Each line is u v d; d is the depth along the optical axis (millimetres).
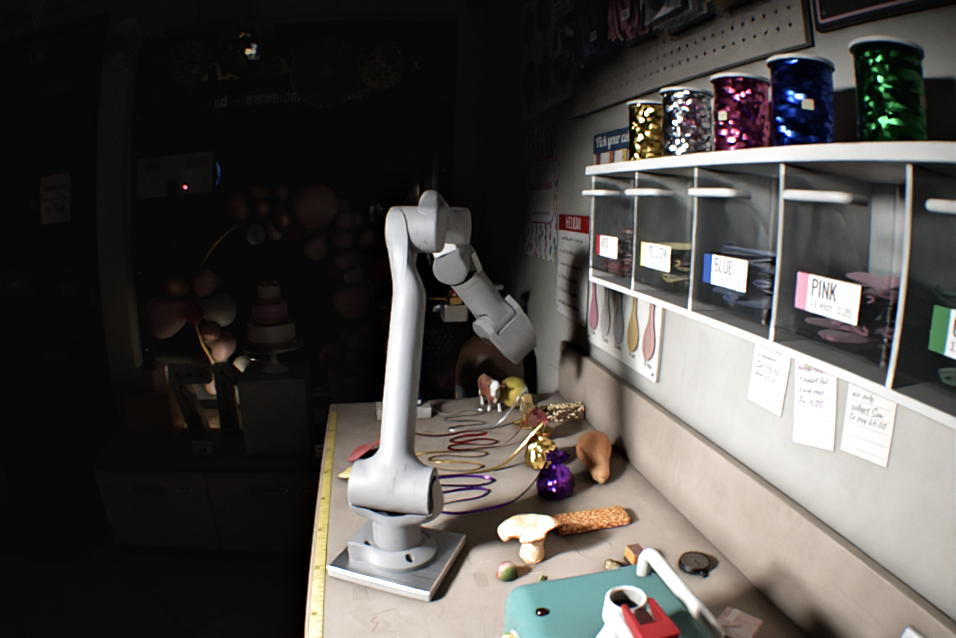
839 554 486
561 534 795
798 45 517
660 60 839
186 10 1887
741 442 723
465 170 2322
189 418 2079
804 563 542
